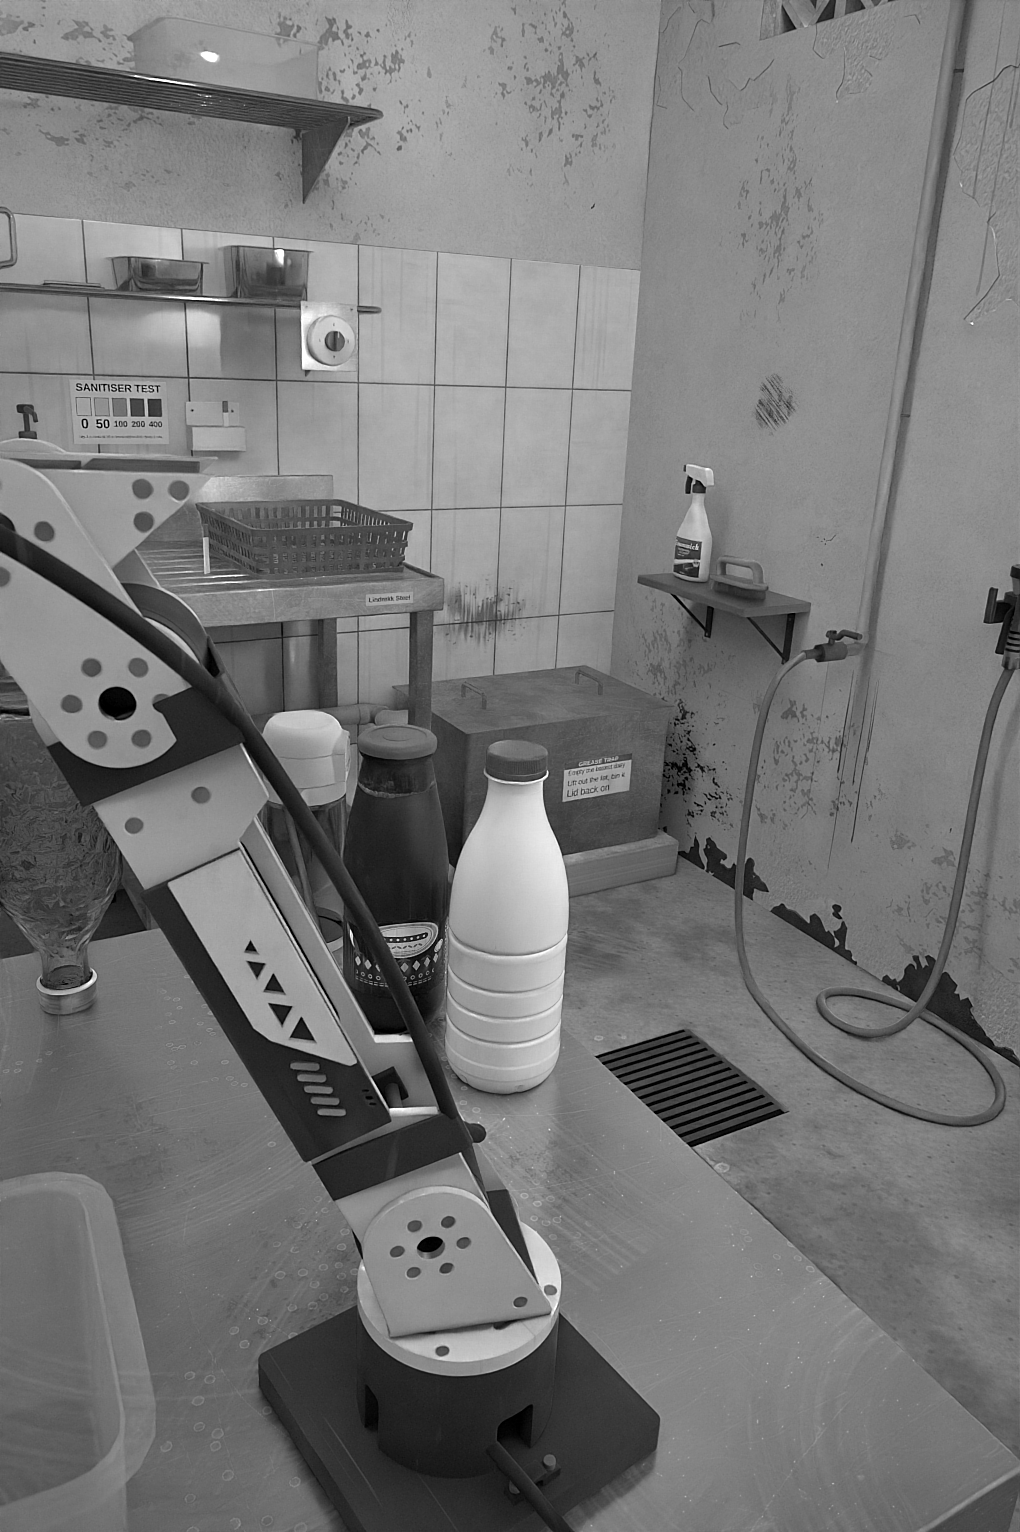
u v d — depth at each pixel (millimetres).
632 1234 674
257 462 2641
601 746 2815
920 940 2442
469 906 751
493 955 753
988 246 2087
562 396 2975
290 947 414
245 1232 662
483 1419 497
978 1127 2072
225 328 2514
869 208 2308
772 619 2709
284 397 2625
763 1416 562
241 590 2081
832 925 2668
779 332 2569
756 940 2705
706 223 2731
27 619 356
